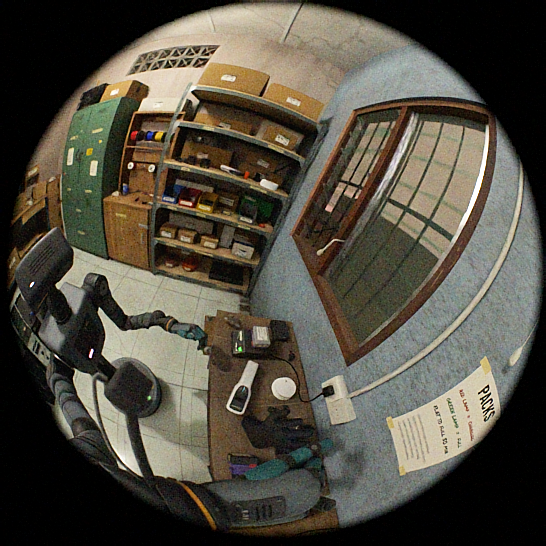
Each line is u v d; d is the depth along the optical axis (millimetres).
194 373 1085
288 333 785
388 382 316
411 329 317
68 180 584
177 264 1796
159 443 473
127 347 921
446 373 176
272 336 772
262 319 842
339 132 858
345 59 554
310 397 579
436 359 218
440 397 156
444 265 276
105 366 436
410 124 372
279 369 645
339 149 884
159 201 1189
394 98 356
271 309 1278
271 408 463
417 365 261
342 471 228
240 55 626
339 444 327
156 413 662
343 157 902
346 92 795
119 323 469
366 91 550
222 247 1754
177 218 1605
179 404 818
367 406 334
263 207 1673
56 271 111
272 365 650
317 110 903
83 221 983
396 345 344
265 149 1433
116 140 741
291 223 1328
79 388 337
